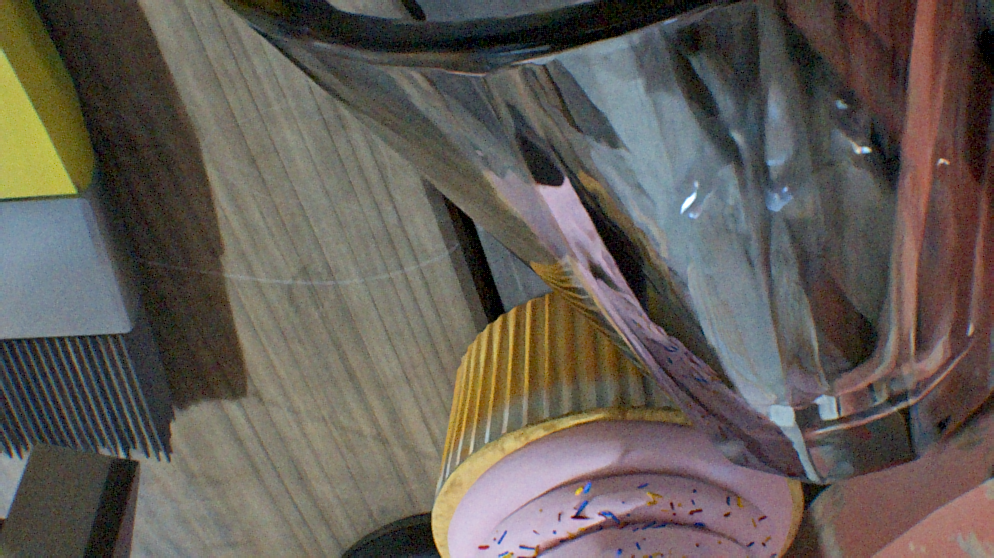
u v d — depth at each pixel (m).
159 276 0.259
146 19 0.220
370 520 0.312
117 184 0.243
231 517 0.311
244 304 0.264
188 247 0.254
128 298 0.247
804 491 0.309
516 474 0.239
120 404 0.266
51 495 0.091
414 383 0.281
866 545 0.278
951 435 0.270
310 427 0.290
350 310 0.266
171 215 0.248
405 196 0.247
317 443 0.293
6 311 0.246
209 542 0.318
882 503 0.278
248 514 0.310
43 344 0.254
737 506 0.238
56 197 0.229
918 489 0.271
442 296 0.264
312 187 0.245
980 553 0.265
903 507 0.273
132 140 0.236
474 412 0.257
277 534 0.316
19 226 0.232
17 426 0.270
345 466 0.299
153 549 0.319
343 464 0.298
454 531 0.250
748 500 0.243
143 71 0.227
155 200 0.246
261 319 0.267
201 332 0.269
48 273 0.240
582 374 0.248
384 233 0.252
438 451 0.296
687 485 0.235
